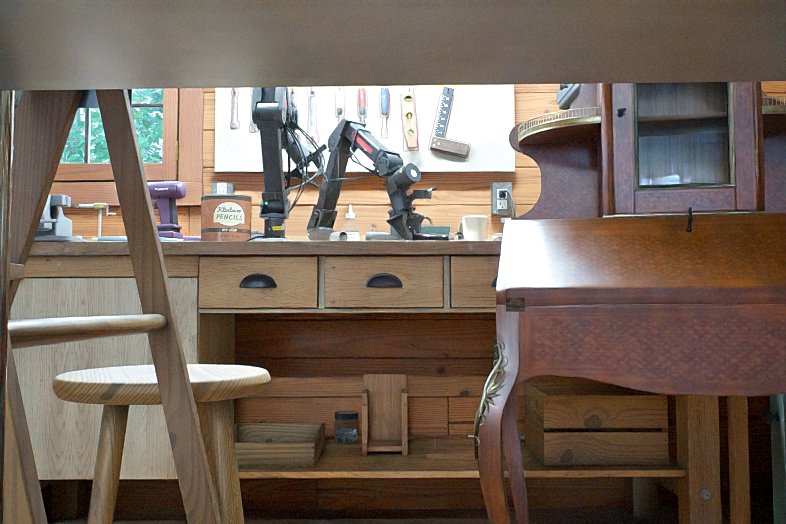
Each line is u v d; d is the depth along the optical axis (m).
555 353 1.169
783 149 1.465
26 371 2.057
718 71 0.388
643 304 1.198
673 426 2.648
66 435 2.047
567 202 1.553
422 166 2.664
